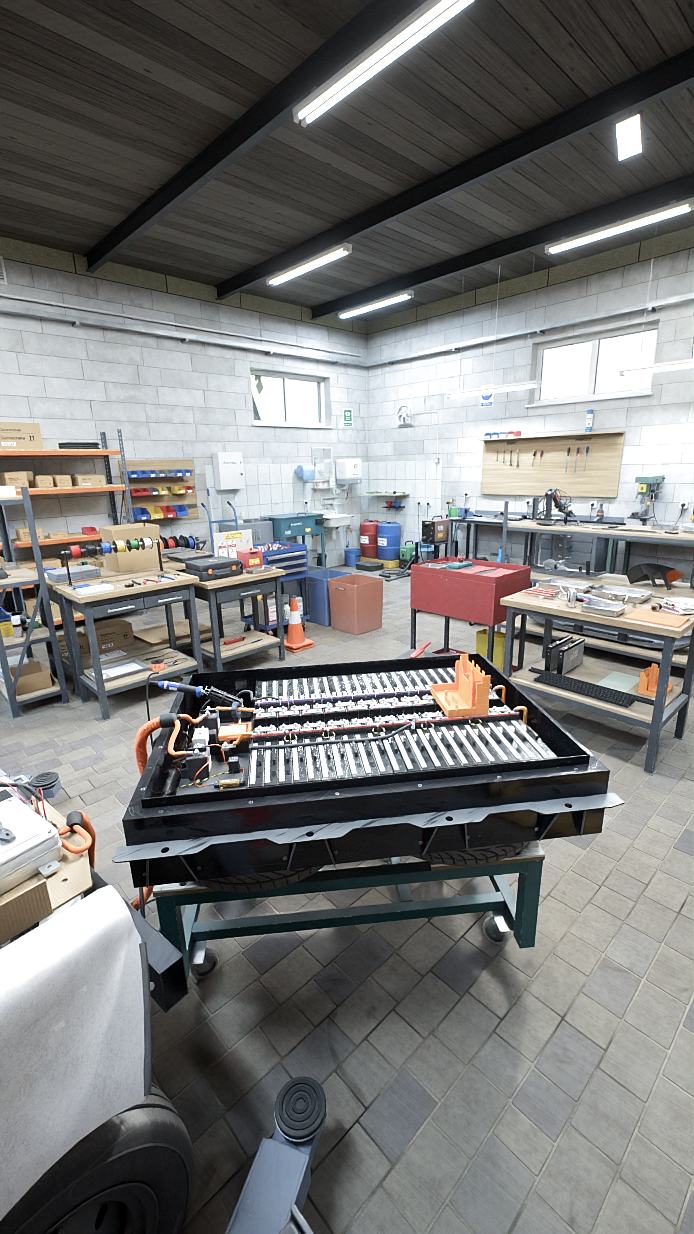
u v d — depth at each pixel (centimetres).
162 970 115.3
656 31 271.1
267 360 702.3
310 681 188.2
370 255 552.8
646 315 543.6
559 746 146.1
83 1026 83.8
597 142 364.5
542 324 620.3
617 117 315.8
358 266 581.8
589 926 185.1
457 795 125.6
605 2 253.0
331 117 331.7
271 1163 109.5
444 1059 145.0
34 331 518.9
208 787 139.7
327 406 795.1
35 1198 76.9
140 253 532.9
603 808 126.4
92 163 375.2
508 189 424.7
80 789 272.0
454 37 271.6
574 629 447.0
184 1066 144.7
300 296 679.6
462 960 173.6
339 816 122.8
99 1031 85.4
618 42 278.1
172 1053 148.0
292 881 142.9
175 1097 137.8
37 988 77.7
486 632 379.9
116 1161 86.2
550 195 435.9
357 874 151.1
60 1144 75.7
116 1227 94.8
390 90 309.1
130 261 552.6
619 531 400.6
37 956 80.4
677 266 516.4
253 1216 101.9
